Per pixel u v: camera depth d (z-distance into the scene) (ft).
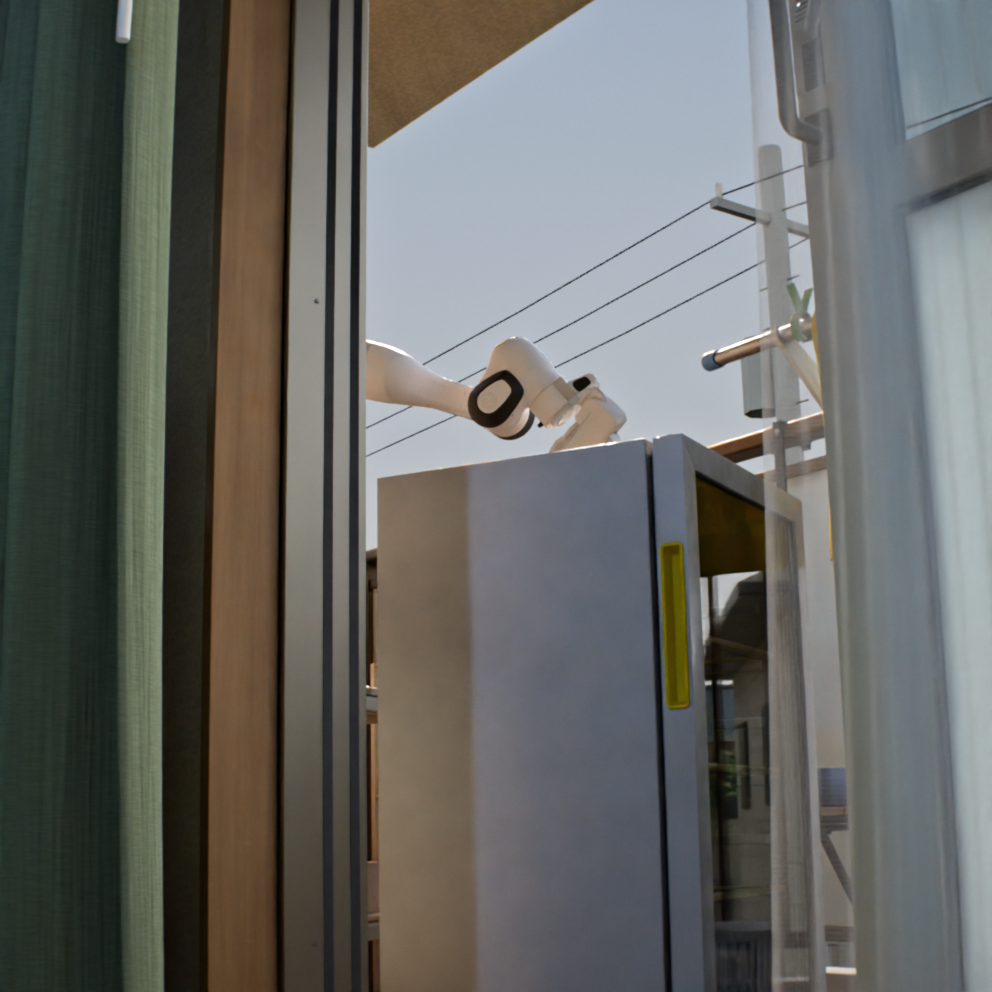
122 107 5.612
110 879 4.959
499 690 6.500
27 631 5.034
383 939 6.528
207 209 6.148
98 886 4.931
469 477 6.776
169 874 5.701
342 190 6.277
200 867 5.425
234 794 5.497
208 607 5.610
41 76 5.498
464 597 6.669
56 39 5.537
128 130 5.335
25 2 5.762
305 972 5.479
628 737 6.180
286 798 5.581
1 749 4.952
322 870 5.607
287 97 6.245
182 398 6.107
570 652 6.377
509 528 6.630
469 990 6.289
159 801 4.960
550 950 6.155
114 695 5.114
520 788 6.363
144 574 5.035
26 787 4.915
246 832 5.494
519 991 6.182
